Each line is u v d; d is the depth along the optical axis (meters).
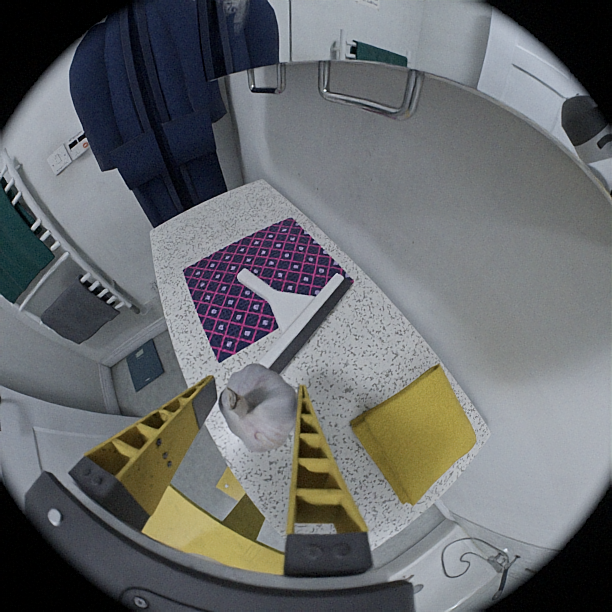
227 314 0.359
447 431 0.246
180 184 0.631
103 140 0.276
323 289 0.363
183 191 0.662
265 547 0.191
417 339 0.341
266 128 0.430
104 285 0.660
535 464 0.155
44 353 0.498
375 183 0.282
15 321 0.320
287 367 0.319
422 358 0.324
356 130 0.242
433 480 0.214
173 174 0.572
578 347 0.095
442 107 0.125
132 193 0.554
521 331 0.174
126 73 0.162
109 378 1.006
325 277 0.398
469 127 0.118
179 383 1.074
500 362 0.220
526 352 0.173
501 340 0.209
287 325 0.327
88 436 0.467
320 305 0.349
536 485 0.139
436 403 0.270
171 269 0.413
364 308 0.369
